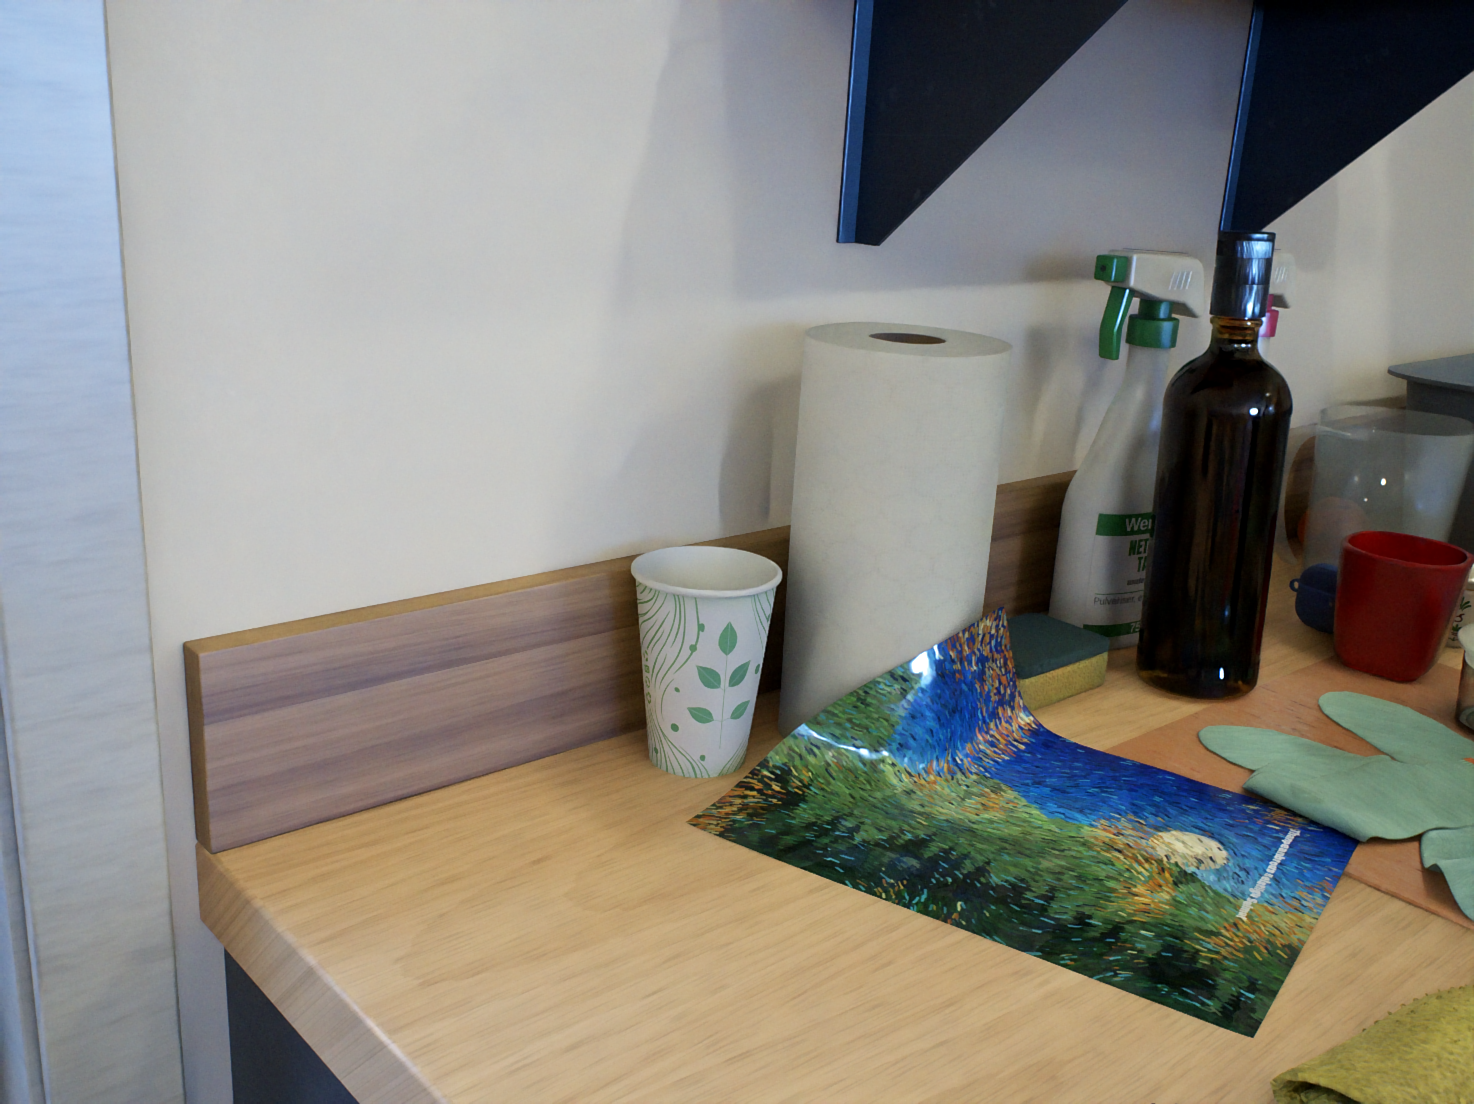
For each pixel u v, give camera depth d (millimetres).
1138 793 761
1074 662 881
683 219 755
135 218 572
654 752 761
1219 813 740
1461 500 1208
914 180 797
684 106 736
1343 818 721
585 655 765
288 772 664
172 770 645
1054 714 863
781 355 828
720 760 752
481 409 703
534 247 699
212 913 659
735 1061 529
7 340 541
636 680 795
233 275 604
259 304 615
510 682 736
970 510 740
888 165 810
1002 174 916
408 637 688
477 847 670
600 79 699
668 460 792
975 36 750
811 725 756
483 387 701
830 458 736
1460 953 629
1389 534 980
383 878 639
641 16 705
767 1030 548
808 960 595
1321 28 1028
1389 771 777
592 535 771
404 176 644
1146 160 1015
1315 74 1036
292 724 658
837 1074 525
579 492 757
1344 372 1303
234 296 607
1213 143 1065
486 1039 533
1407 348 1377
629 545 790
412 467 686
